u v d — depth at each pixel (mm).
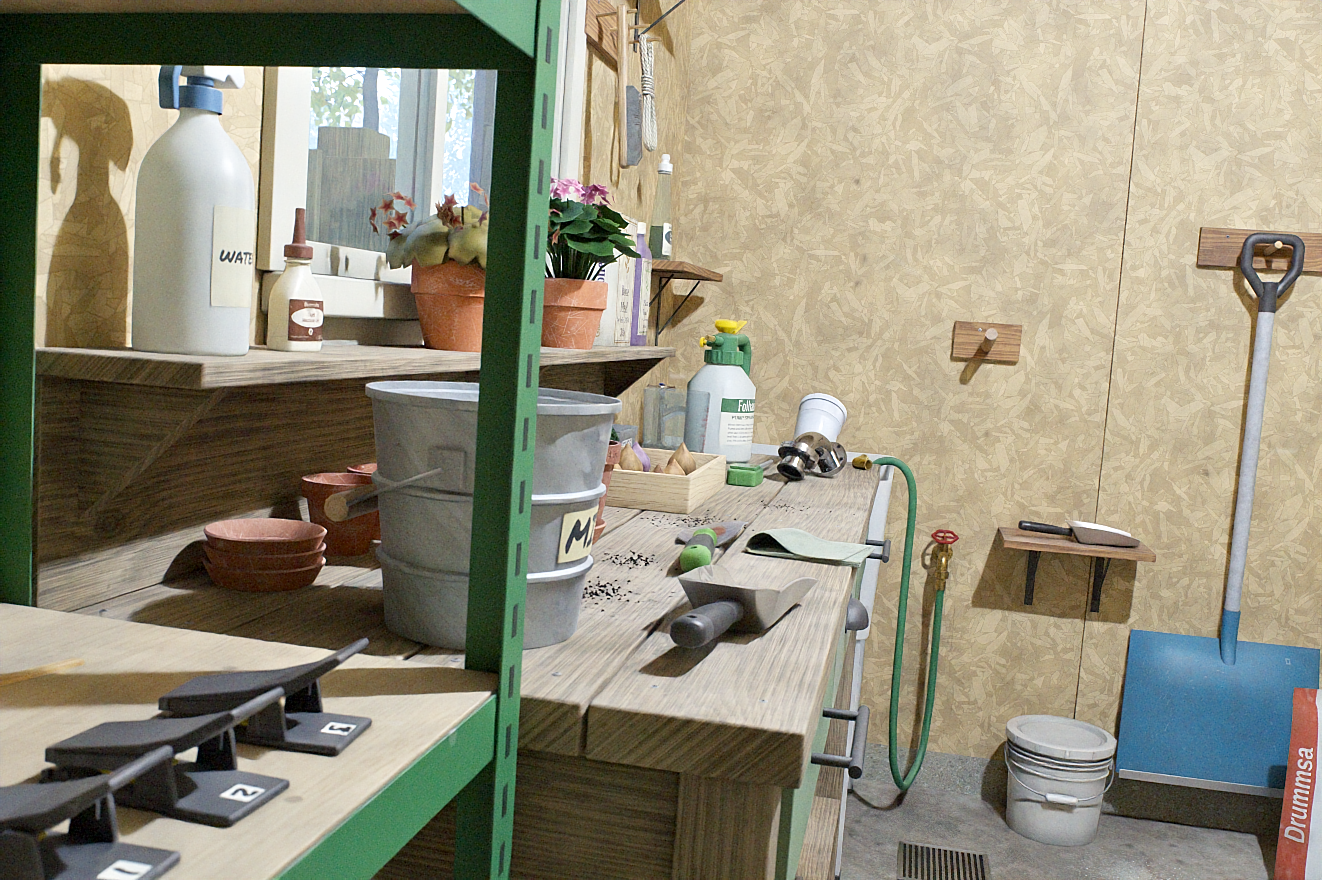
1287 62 2721
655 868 796
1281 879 2546
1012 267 2893
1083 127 2832
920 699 3023
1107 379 2864
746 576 1187
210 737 513
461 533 844
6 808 438
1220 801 2880
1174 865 2657
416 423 840
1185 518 2849
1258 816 2863
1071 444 2894
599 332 2078
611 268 2065
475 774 677
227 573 982
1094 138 2828
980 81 2875
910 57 2907
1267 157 2747
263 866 463
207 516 1053
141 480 956
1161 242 2813
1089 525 2813
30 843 418
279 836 491
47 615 791
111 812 463
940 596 2903
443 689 698
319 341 1085
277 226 1137
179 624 877
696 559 1158
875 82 2930
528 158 710
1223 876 2613
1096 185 2835
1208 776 2763
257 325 1147
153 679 677
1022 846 2713
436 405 825
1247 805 2866
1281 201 2748
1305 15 2705
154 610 910
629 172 2518
